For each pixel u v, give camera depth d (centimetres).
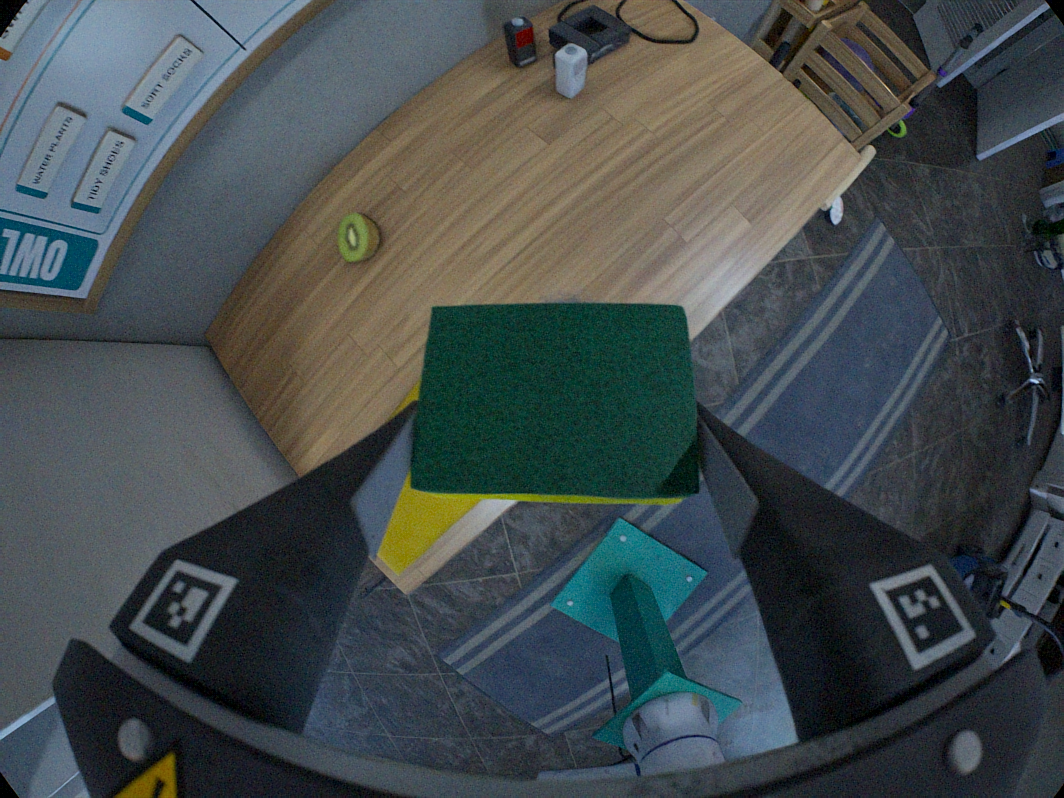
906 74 101.7
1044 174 91.0
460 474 11.0
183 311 40.6
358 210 44.8
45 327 20.0
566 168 43.1
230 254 41.5
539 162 43.2
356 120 40.4
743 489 8.0
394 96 41.2
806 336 118.1
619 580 126.1
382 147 44.0
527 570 129.4
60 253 17.1
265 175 36.4
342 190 44.7
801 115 40.1
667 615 126.1
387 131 43.8
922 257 111.7
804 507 6.9
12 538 10.3
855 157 39.9
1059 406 105.5
